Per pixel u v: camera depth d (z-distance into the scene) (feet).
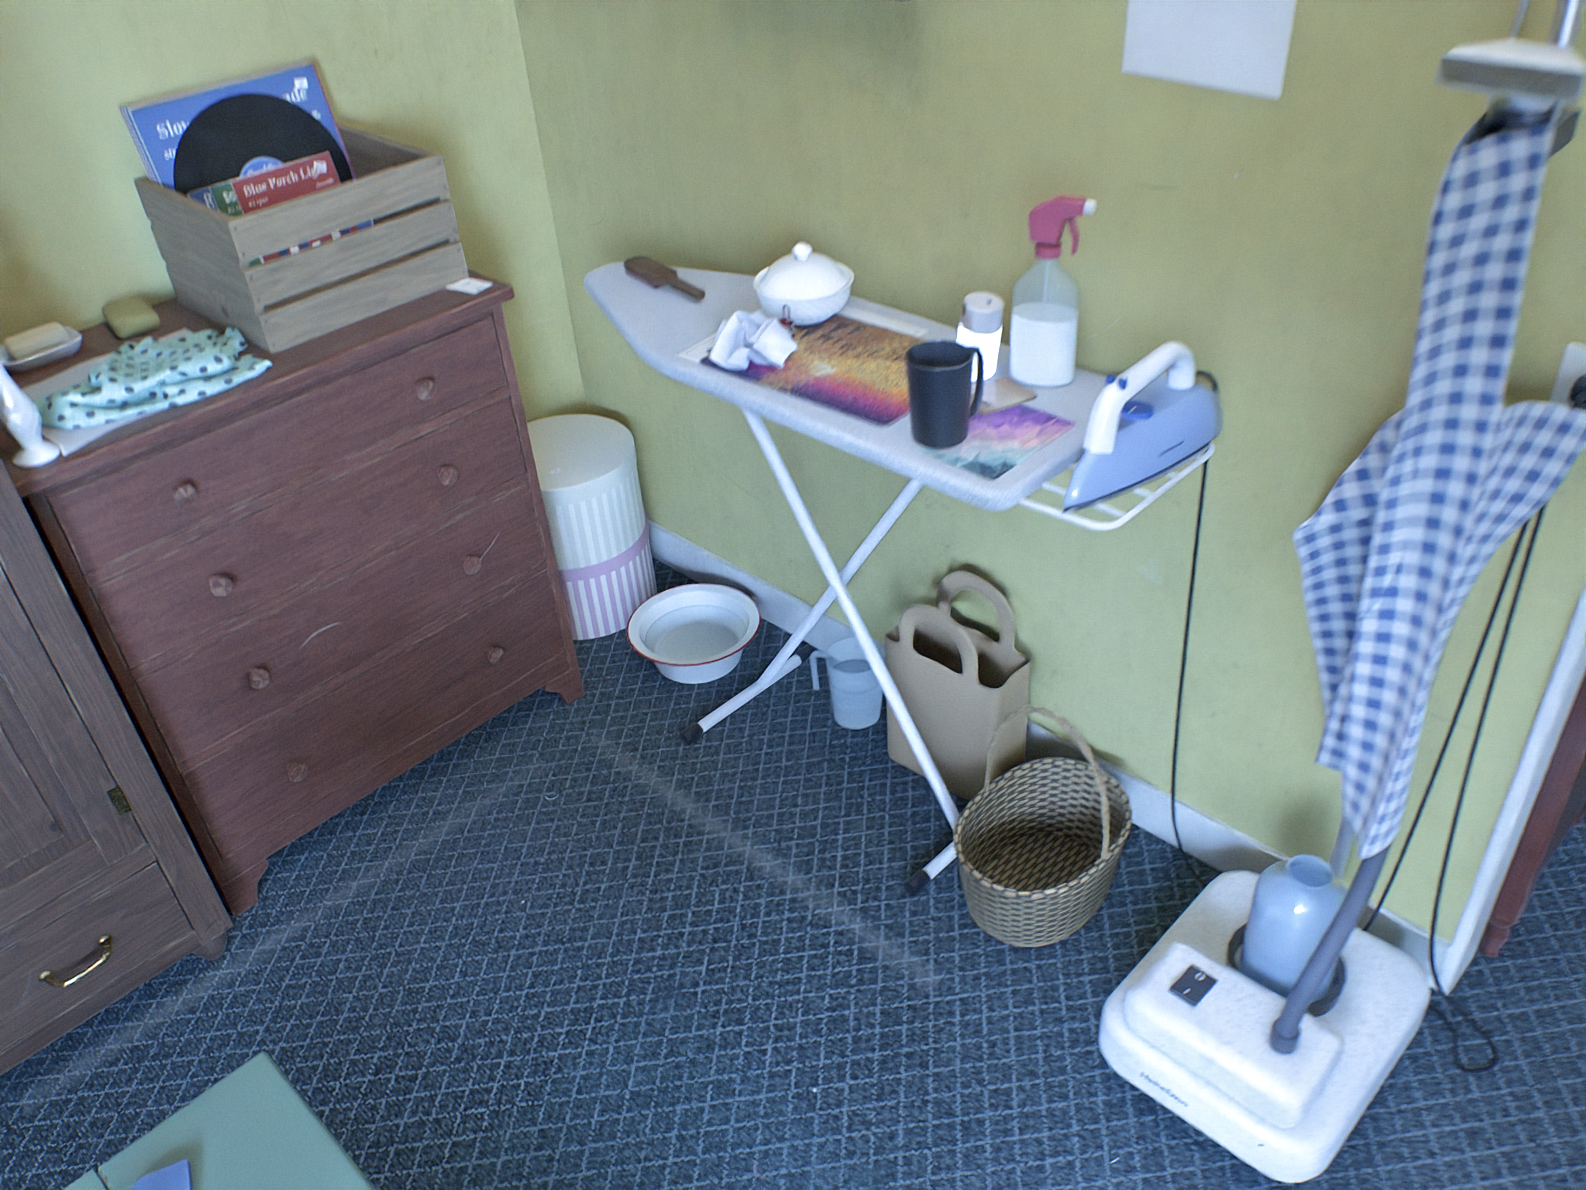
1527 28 4.237
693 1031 6.516
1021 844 7.364
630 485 8.807
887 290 6.907
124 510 5.972
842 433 5.703
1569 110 3.875
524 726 8.502
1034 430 5.593
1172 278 5.635
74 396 5.908
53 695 5.793
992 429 5.623
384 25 7.496
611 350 9.120
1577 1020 6.237
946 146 6.172
